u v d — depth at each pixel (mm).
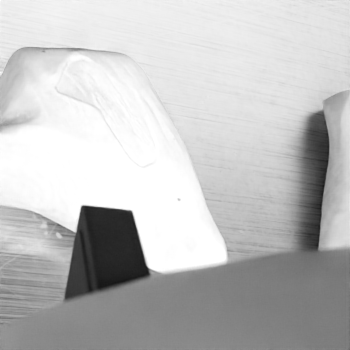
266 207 302
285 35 337
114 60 255
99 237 63
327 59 344
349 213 292
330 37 349
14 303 246
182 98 301
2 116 242
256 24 331
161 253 255
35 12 285
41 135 233
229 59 318
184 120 299
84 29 292
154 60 301
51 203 239
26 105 238
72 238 262
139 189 245
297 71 333
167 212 249
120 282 58
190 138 297
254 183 304
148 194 246
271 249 297
